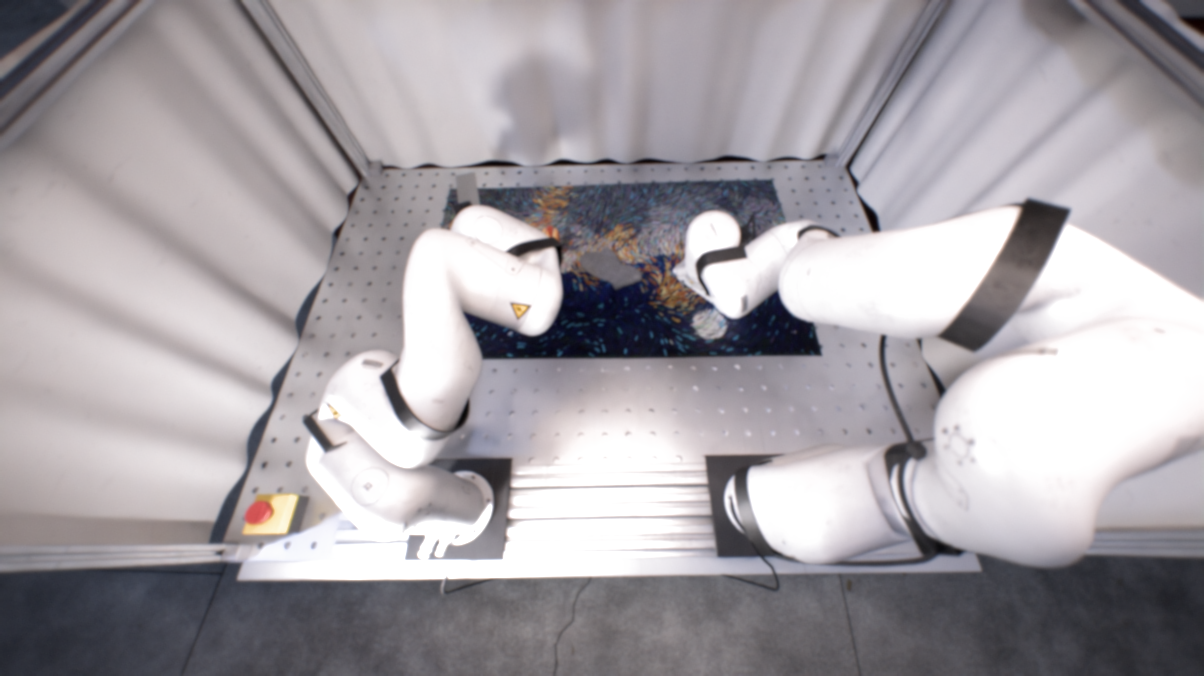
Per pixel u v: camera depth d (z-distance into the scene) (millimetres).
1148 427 199
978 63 793
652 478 772
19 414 516
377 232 1122
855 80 1035
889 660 1261
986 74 784
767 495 409
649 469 779
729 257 535
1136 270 250
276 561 756
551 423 865
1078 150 628
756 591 1351
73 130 582
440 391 420
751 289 523
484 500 743
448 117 1107
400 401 422
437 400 427
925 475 301
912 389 887
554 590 1361
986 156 784
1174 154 527
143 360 658
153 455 667
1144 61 513
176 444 702
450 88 1044
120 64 627
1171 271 524
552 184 1210
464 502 642
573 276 1041
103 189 611
